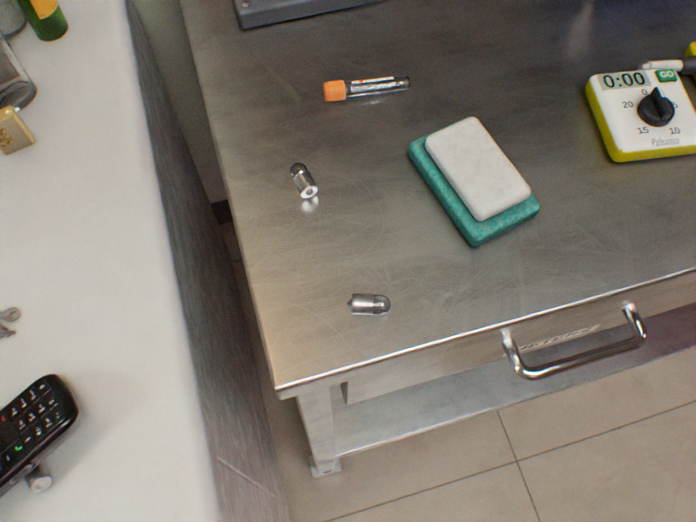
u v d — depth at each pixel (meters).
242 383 0.895
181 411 0.451
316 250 0.493
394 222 0.505
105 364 0.465
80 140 0.551
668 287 0.512
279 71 0.571
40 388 0.440
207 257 0.854
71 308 0.483
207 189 1.351
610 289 0.481
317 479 1.248
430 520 1.218
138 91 0.583
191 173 0.952
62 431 0.412
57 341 0.472
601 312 0.562
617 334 1.175
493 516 1.222
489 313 0.472
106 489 0.427
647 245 0.498
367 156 0.532
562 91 0.564
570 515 1.223
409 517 1.220
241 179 0.521
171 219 0.565
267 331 0.464
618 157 0.520
